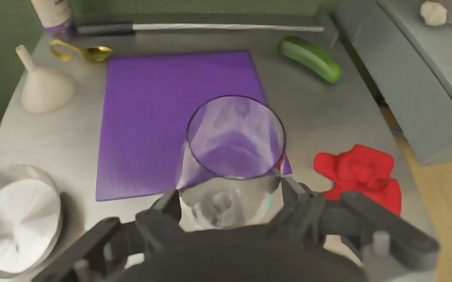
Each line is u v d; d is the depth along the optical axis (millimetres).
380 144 424
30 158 345
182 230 91
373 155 399
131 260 290
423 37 387
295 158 392
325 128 431
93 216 313
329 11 629
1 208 289
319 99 468
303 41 484
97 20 540
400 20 413
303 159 392
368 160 392
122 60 464
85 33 500
